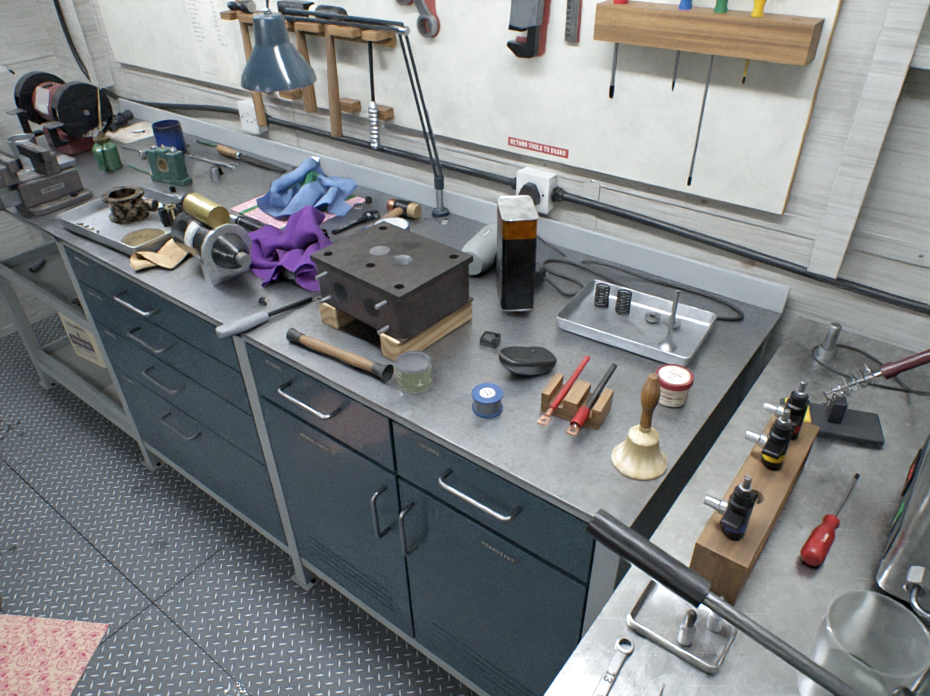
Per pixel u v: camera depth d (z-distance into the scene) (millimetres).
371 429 1245
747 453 1024
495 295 1413
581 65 1346
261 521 1856
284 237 1523
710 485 974
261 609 1831
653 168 1357
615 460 1010
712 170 1286
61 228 1739
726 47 1113
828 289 1281
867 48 1062
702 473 994
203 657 1723
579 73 1357
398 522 1357
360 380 1194
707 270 1381
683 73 1233
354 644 1742
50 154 1789
